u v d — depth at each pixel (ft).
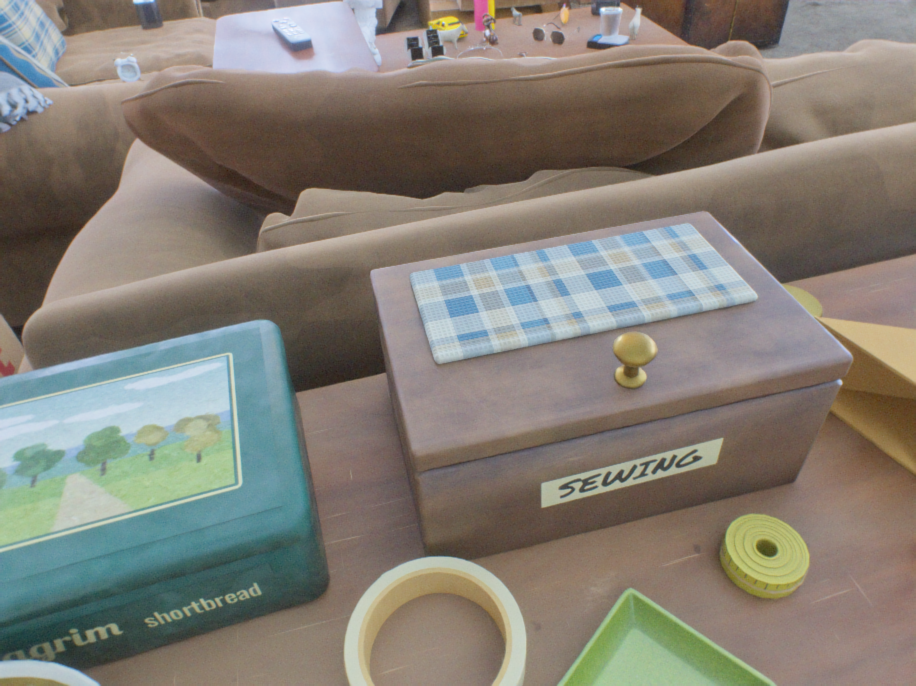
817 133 2.517
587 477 1.235
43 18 6.794
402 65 6.962
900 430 1.509
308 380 2.022
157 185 3.208
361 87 2.418
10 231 4.966
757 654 1.173
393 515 1.430
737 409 1.205
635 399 1.139
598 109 2.205
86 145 4.556
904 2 11.585
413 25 12.068
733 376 1.166
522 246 1.503
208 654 1.227
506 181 2.523
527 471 1.182
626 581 1.289
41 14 6.791
